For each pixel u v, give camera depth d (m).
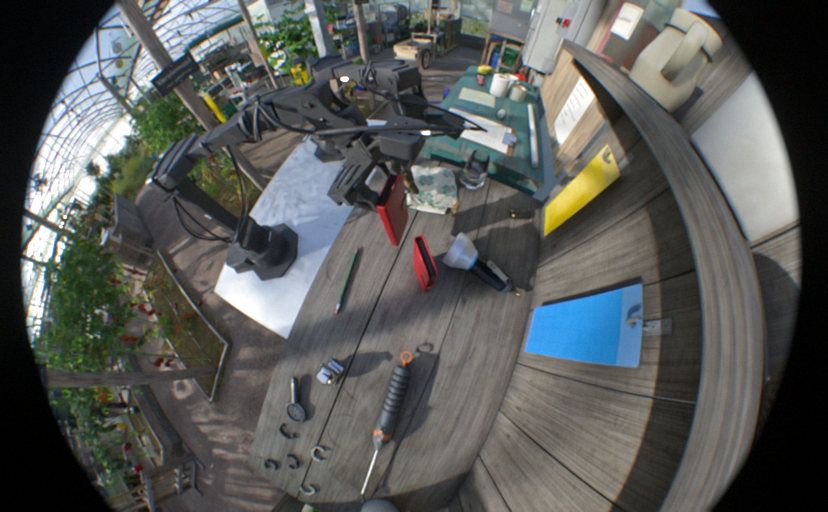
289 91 0.144
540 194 1.638
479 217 0.515
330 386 0.368
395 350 0.400
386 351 0.399
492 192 0.548
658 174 0.129
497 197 0.542
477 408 0.351
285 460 0.283
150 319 1.106
